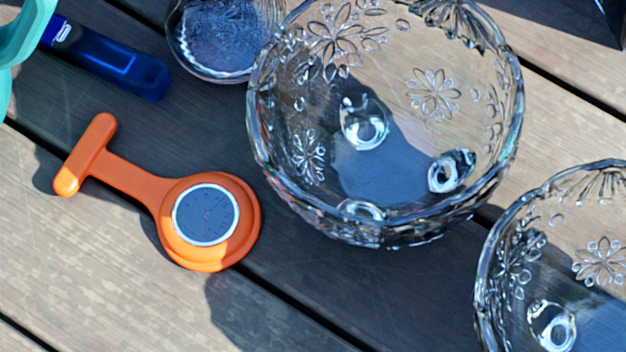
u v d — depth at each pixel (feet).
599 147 2.571
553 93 2.612
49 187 2.616
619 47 2.634
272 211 2.571
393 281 2.512
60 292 2.547
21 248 2.580
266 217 2.568
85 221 2.589
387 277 2.515
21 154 2.642
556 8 2.669
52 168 2.628
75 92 2.676
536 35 2.653
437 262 2.519
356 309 2.500
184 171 2.608
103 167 2.599
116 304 2.532
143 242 2.568
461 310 2.487
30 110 2.669
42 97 2.677
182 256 2.534
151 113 2.651
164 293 2.533
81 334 2.518
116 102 2.663
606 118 2.589
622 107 2.595
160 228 2.551
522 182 2.559
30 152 2.642
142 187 2.583
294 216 2.565
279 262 2.538
